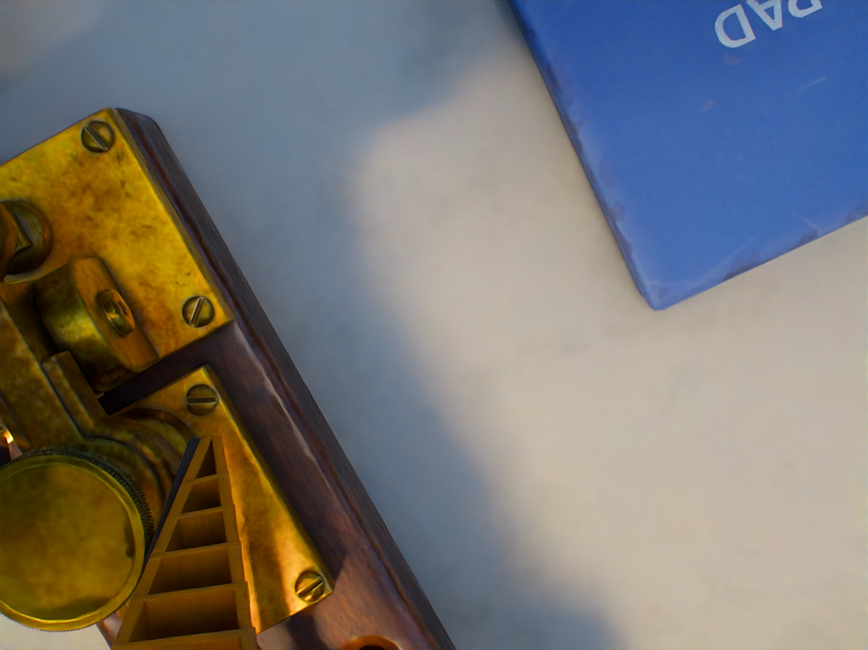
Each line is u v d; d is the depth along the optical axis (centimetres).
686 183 23.6
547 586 25.9
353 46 24.8
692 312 25.4
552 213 25.2
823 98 23.5
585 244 25.2
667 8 23.3
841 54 23.4
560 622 26.0
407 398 25.5
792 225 23.7
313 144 24.9
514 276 25.3
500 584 25.9
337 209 25.1
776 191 23.6
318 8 24.7
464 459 25.6
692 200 23.6
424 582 25.9
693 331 25.5
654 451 25.7
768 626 26.1
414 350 25.4
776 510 25.9
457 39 24.8
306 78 24.8
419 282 25.3
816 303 25.5
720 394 25.6
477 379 25.5
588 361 25.5
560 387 25.5
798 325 25.5
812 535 25.9
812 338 25.5
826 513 25.9
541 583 25.9
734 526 25.9
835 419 25.7
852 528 25.9
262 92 24.8
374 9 24.7
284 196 25.0
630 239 23.7
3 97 24.7
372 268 25.2
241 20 24.7
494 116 25.0
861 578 26.0
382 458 25.6
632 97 23.4
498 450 25.6
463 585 25.9
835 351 25.6
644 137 23.5
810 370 25.6
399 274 25.2
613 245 25.3
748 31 23.3
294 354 25.3
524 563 25.9
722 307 25.4
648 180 23.6
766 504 25.8
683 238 23.7
